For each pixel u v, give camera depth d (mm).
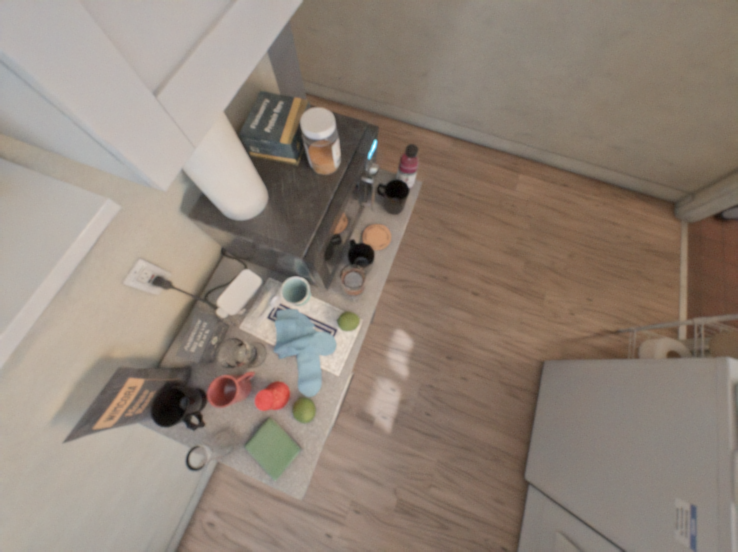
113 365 680
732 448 758
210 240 858
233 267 916
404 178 929
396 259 1911
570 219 2017
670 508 839
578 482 1170
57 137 283
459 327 1767
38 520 633
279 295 882
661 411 959
